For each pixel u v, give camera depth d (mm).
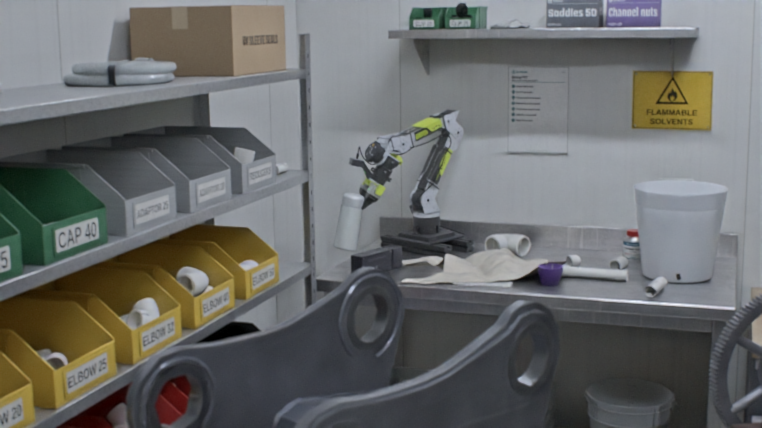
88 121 2674
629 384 3512
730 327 2165
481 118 3725
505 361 1432
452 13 3575
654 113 3523
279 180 2941
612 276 3219
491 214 3775
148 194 2281
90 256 2068
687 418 3675
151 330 2313
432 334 3930
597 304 3031
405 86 3795
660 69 3499
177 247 2725
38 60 2470
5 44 2355
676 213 3118
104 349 2143
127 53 2830
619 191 3614
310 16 3864
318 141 3941
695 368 3636
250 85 2709
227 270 2768
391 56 3792
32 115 1876
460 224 3796
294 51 3885
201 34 2699
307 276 3194
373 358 1704
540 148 3669
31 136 2459
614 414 3282
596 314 3076
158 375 1399
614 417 3285
